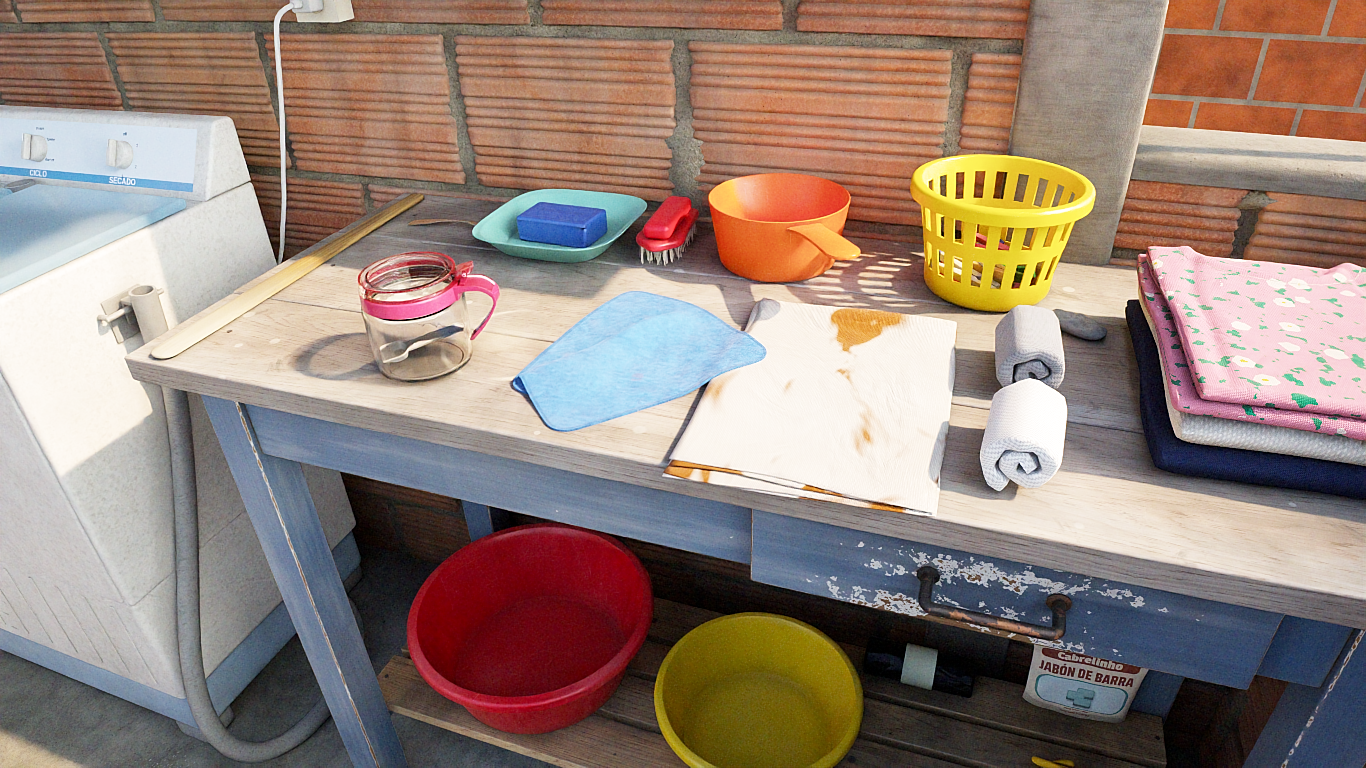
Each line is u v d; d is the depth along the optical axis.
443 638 1.287
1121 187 0.913
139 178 1.243
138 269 1.117
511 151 1.168
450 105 1.167
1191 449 0.627
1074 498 0.628
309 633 1.112
